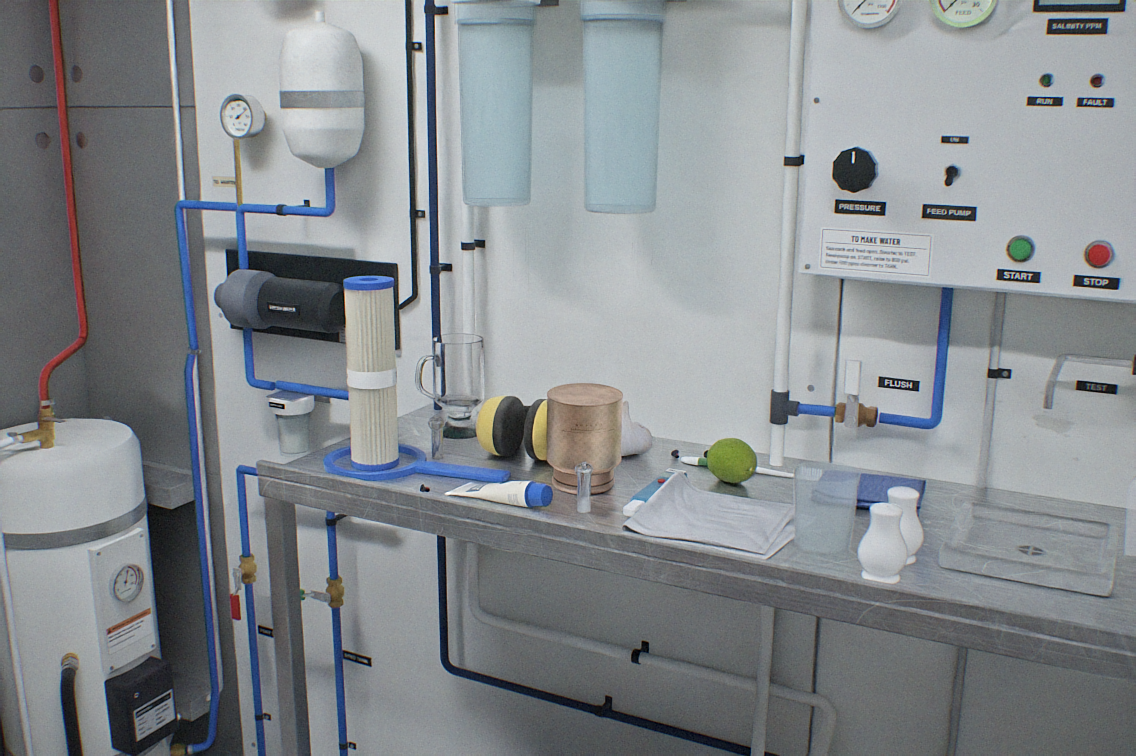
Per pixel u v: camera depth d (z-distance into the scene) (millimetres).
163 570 2215
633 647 1723
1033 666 1439
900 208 1270
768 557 1198
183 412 2089
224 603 2151
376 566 1935
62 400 2156
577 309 1642
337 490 1391
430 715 1952
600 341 1636
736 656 1642
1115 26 1128
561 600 1768
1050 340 1346
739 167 1482
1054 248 1202
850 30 1253
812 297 1473
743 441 1418
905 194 1264
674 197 1534
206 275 1986
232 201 1910
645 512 1293
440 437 1509
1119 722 1402
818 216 1316
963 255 1248
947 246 1255
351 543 1951
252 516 2052
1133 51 1125
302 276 1857
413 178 1717
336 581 1909
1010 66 1183
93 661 1926
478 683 1885
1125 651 992
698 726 1699
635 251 1579
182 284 2019
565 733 1822
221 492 2087
